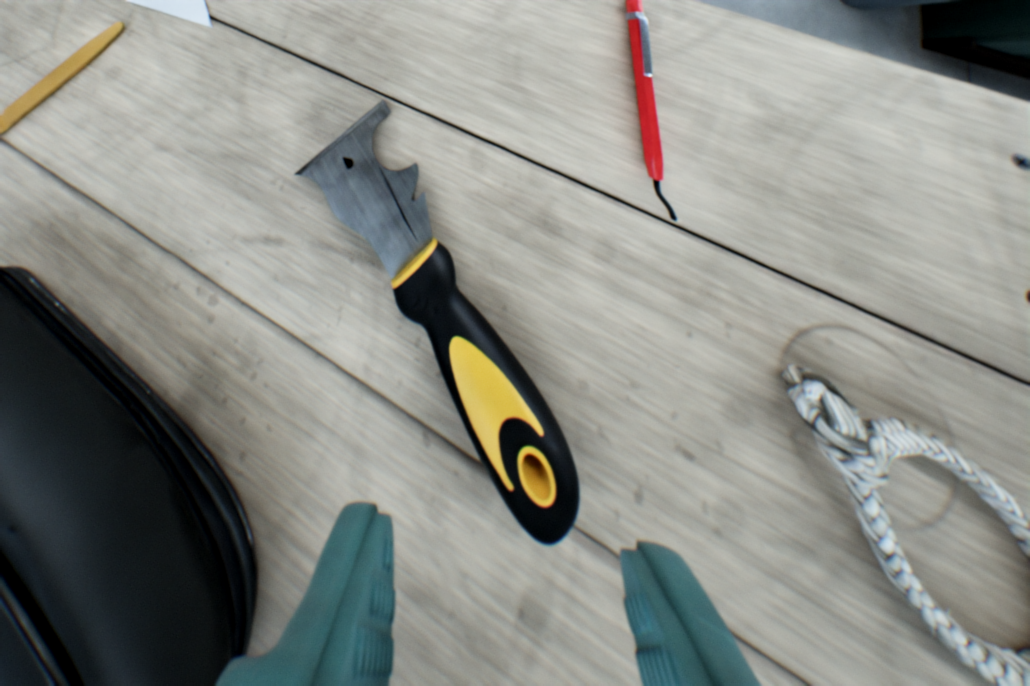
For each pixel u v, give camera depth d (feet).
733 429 0.447
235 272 0.570
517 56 0.638
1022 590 0.381
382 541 0.167
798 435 0.438
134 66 0.718
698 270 0.505
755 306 0.484
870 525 0.384
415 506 0.455
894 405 0.438
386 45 0.673
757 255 0.503
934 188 0.507
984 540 0.395
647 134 0.547
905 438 0.402
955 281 0.471
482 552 0.435
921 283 0.474
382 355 0.512
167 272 0.582
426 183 0.583
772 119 0.559
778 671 0.383
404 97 0.636
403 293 0.484
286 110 0.651
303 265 0.563
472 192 0.571
